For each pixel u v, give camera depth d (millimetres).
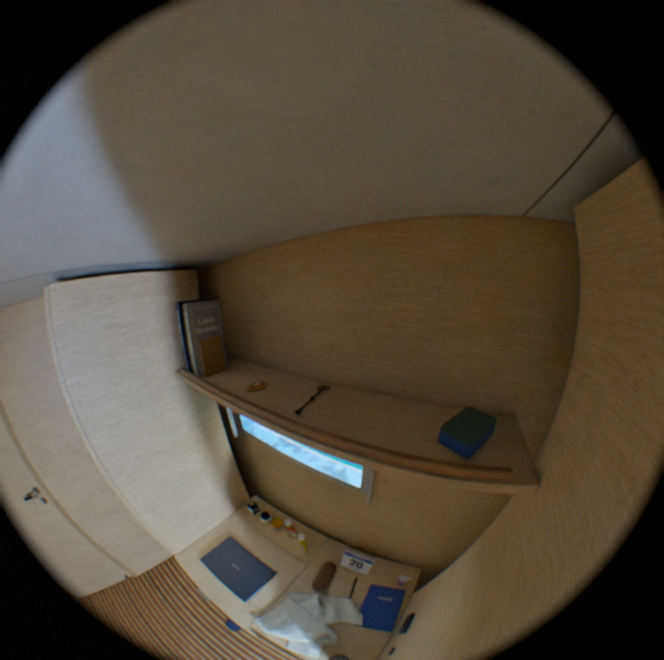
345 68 59
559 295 220
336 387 508
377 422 354
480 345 328
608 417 57
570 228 175
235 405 425
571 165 64
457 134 106
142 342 519
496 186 173
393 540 527
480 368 333
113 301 424
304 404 433
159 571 547
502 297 290
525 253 247
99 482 527
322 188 244
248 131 116
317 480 668
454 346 357
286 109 97
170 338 607
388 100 86
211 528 668
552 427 154
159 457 537
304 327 554
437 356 380
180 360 643
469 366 345
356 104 94
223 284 743
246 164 167
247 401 411
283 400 451
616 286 59
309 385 525
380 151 156
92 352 370
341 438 294
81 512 333
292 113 103
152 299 540
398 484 479
